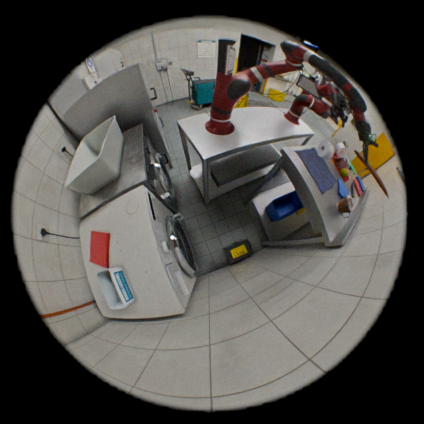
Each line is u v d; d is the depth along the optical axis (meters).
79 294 0.265
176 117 1.845
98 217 0.450
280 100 2.330
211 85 1.392
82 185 0.367
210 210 1.349
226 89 0.363
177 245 0.613
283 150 0.512
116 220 0.449
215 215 1.335
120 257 0.407
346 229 0.344
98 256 0.380
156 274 0.397
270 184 1.454
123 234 0.433
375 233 0.131
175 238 0.625
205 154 0.599
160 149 1.100
